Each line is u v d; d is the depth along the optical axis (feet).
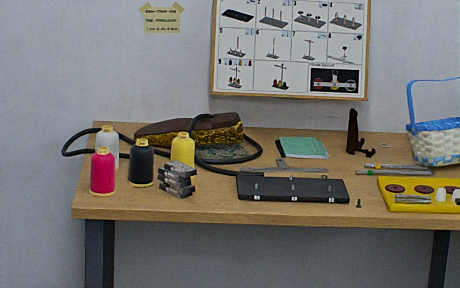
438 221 8.808
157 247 10.963
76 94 10.410
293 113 10.678
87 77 10.371
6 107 10.380
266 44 10.228
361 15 10.331
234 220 8.633
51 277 10.952
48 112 10.436
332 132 10.673
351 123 10.027
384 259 11.247
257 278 11.172
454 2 10.499
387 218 8.756
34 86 10.346
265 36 10.227
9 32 10.166
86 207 8.486
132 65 10.379
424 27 10.545
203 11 10.290
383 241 11.184
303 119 10.706
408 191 9.296
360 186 9.354
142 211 8.536
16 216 10.721
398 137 10.676
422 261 11.297
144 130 9.936
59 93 10.390
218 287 11.161
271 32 10.234
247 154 9.878
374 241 11.174
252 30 10.213
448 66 10.687
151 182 9.021
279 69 10.242
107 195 8.721
